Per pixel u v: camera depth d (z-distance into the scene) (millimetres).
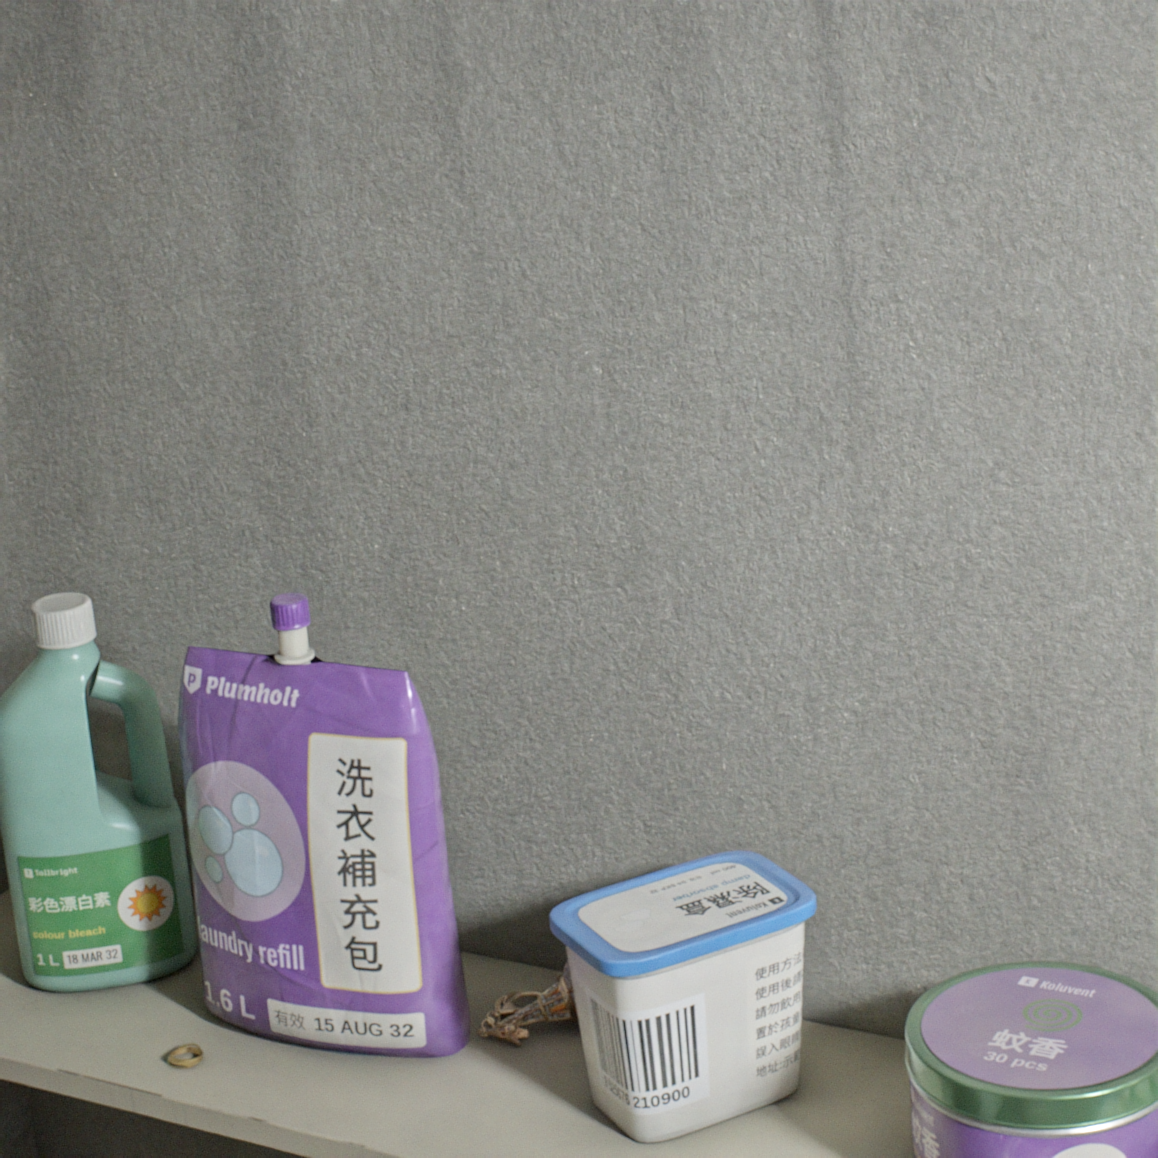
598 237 1490
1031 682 1438
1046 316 1373
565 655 1586
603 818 1607
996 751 1461
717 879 1496
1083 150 1337
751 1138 1454
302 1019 1569
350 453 1621
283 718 1535
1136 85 1314
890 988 1541
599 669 1577
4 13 1653
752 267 1448
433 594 1621
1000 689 1449
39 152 1672
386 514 1621
